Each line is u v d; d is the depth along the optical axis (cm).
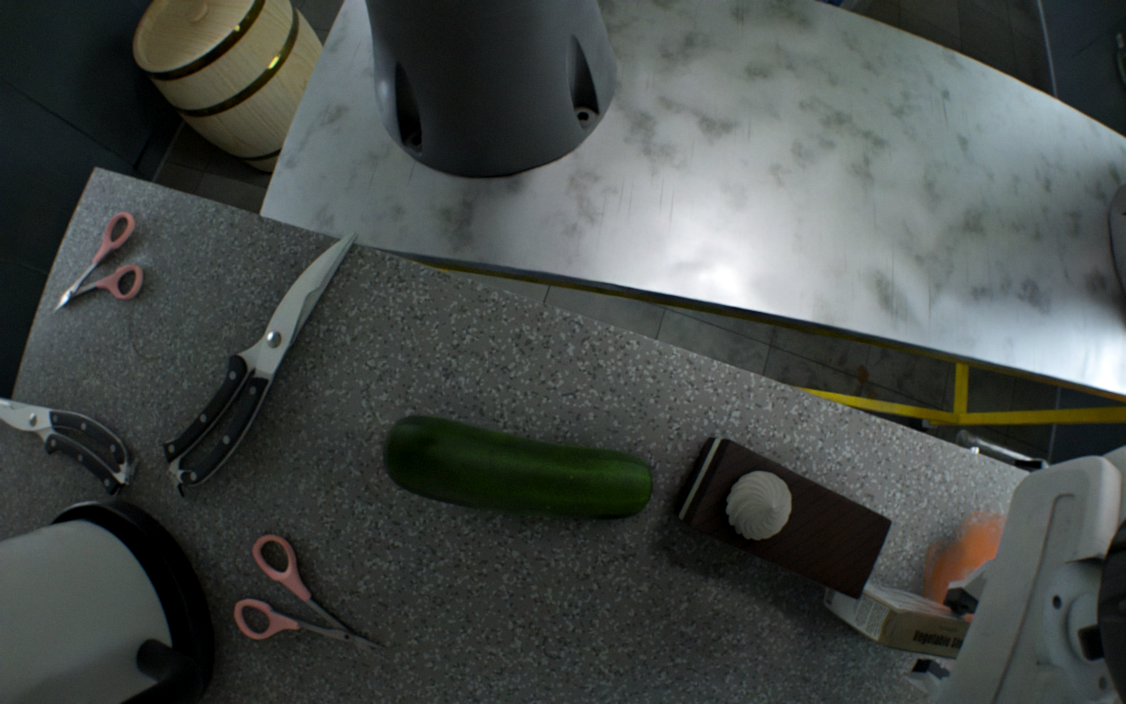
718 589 27.9
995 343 40.3
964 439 47.9
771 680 27.0
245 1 81.9
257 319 30.2
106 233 30.6
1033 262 41.7
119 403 29.3
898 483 28.8
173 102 88.1
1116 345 40.4
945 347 40.3
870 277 41.2
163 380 29.6
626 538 28.4
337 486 28.7
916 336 40.4
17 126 74.4
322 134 43.0
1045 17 141.7
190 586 26.4
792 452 29.1
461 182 42.2
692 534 28.4
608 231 41.5
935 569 27.8
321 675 26.9
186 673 19.7
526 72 32.9
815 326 41.4
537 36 30.4
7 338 87.3
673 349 30.0
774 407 29.5
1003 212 42.4
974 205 42.5
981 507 28.4
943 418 99.2
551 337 30.1
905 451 29.1
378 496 28.7
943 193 42.6
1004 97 44.8
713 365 29.9
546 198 42.0
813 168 42.6
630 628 27.6
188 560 27.6
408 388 29.6
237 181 128.7
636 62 44.1
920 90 44.4
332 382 29.6
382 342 30.0
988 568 21.5
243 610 27.4
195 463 28.8
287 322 29.3
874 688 26.7
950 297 41.0
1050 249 41.9
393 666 27.1
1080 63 118.0
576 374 29.8
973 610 22.1
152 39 81.2
